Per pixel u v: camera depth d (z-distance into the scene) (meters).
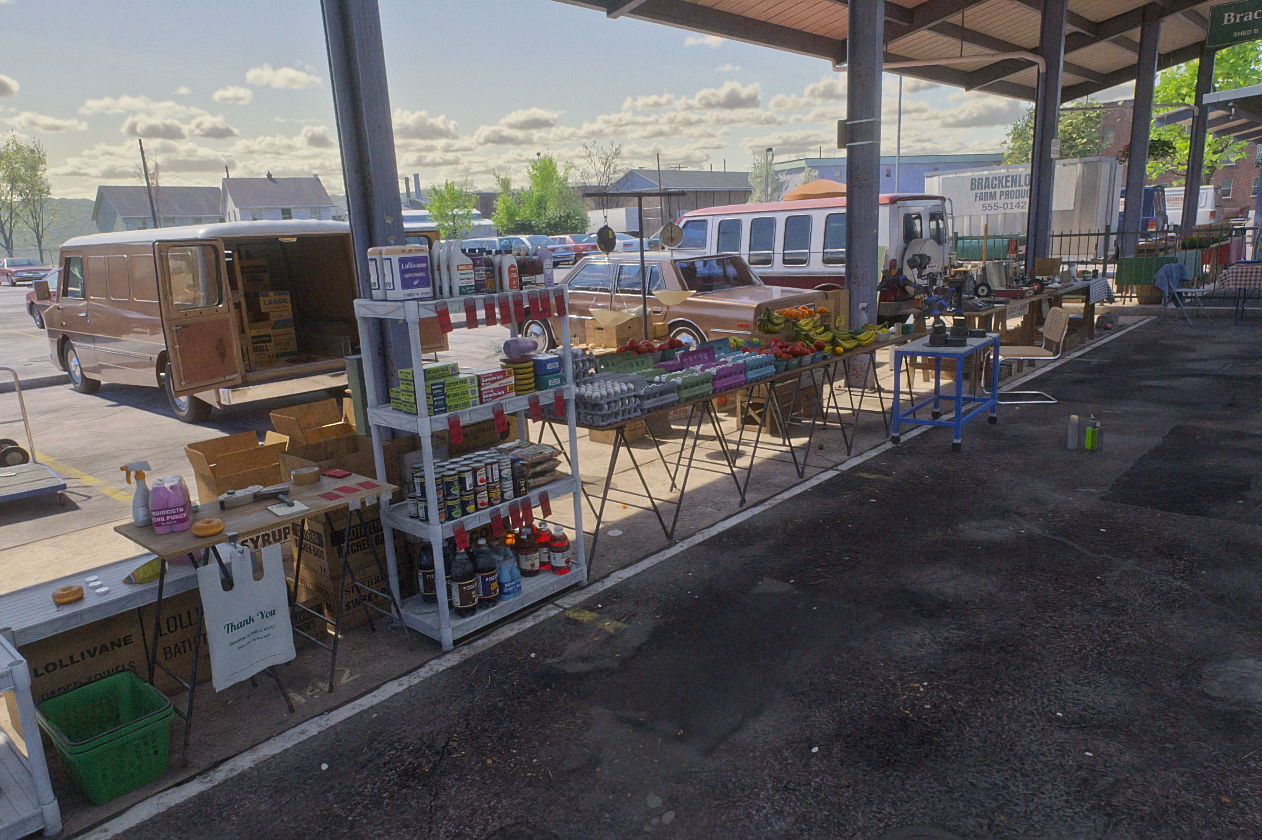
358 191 4.156
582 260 10.540
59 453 7.346
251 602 2.837
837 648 3.342
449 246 3.374
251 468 4.400
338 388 9.329
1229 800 2.417
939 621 3.524
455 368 3.486
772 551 4.351
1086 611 3.555
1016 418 6.858
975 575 3.950
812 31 12.322
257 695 3.223
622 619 3.675
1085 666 3.135
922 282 8.845
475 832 2.422
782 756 2.689
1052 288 9.246
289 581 3.812
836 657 3.274
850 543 4.407
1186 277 11.575
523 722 2.946
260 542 4.460
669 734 2.832
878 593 3.809
